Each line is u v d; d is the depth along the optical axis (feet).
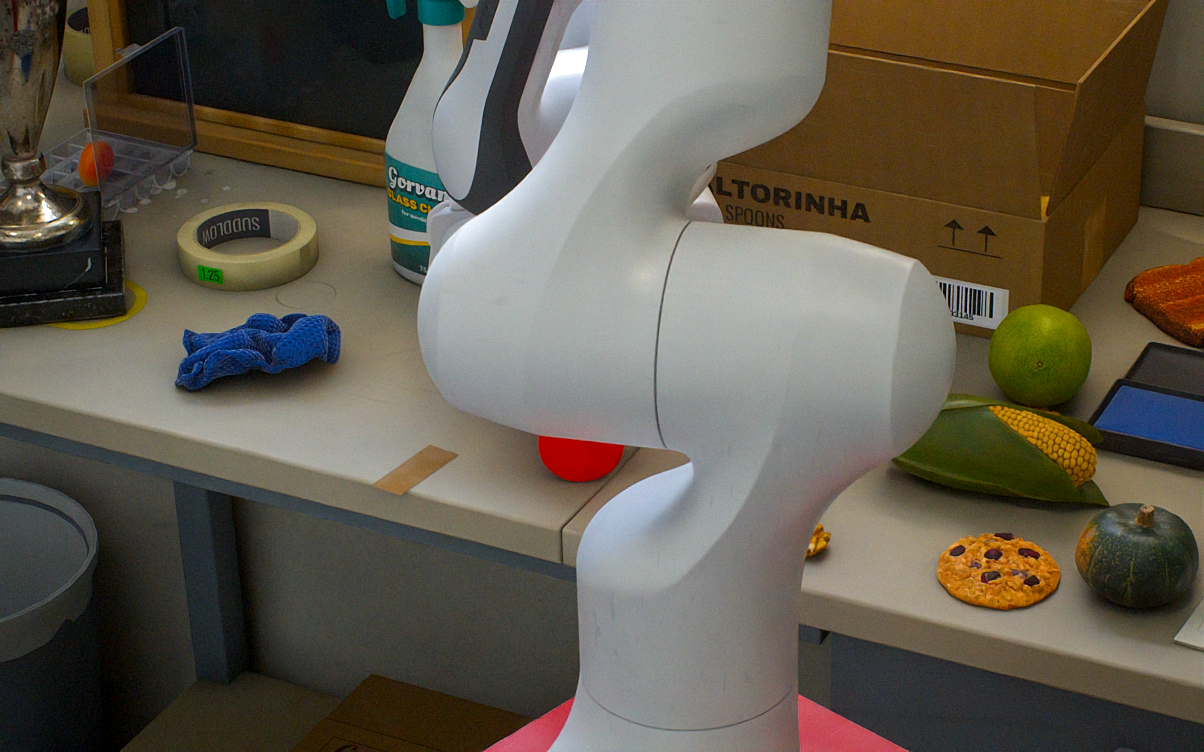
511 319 4.407
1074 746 5.843
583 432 4.487
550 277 4.385
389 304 6.924
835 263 4.354
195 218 7.182
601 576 4.618
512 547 6.105
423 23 6.673
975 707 5.911
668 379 4.359
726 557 4.501
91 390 6.588
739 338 4.320
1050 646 5.603
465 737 8.226
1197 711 5.505
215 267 6.981
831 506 6.074
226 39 7.671
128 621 9.832
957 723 5.952
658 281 4.367
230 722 9.251
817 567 5.870
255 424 6.434
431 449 6.315
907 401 4.329
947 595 5.768
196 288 7.022
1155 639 5.614
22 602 9.746
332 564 9.266
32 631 8.950
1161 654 5.569
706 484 4.464
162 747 9.140
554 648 8.996
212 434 6.399
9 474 9.766
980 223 6.567
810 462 4.391
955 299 6.688
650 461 6.253
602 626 4.654
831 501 4.527
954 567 5.796
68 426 6.549
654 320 4.351
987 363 6.600
